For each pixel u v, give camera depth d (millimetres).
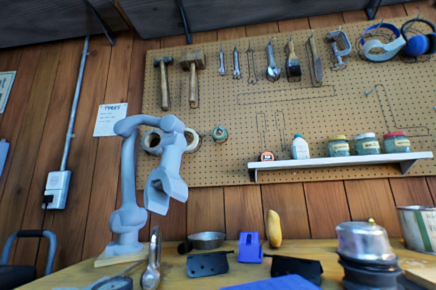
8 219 906
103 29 1044
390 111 793
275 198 782
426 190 722
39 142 1003
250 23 1027
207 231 781
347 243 318
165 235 797
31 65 1163
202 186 809
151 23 1002
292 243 670
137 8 920
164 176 490
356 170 748
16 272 602
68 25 1062
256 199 790
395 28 839
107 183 892
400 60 847
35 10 972
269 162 704
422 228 517
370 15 952
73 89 1070
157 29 1039
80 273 472
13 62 1189
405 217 553
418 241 521
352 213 733
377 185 748
